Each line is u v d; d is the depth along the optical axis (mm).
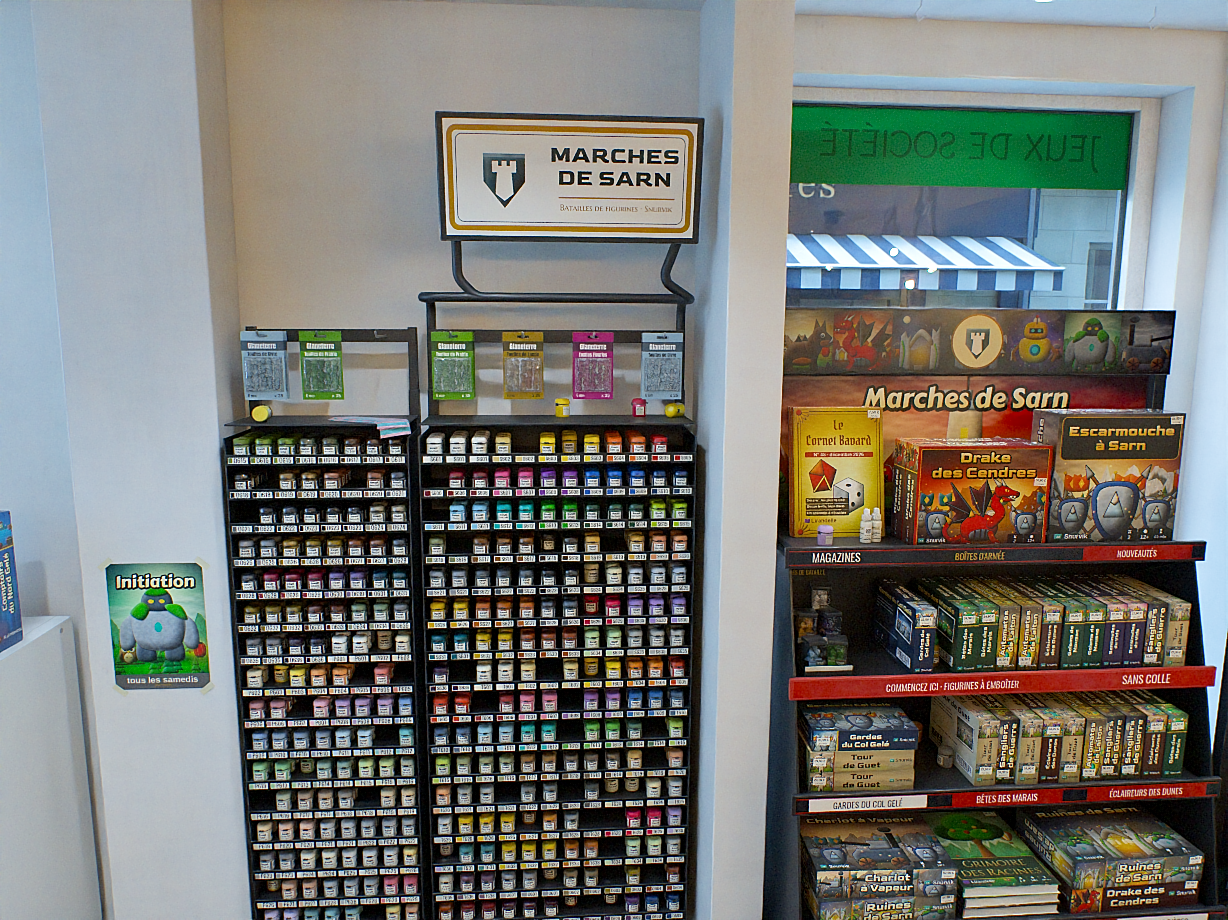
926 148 2244
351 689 1947
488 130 1725
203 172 1820
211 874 2059
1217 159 2161
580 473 2088
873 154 2236
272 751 1956
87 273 1827
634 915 2090
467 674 2035
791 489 1990
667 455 1920
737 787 1910
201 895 2065
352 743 2009
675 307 2114
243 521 1933
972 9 1984
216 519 1929
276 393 1912
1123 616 1885
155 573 1936
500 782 2010
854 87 2173
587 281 2088
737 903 1955
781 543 1985
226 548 1943
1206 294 2203
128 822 2023
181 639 1963
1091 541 1922
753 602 1846
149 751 2000
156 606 1947
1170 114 2213
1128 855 1862
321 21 1952
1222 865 1956
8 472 2052
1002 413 2043
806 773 1864
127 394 1872
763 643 1862
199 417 1892
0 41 1906
